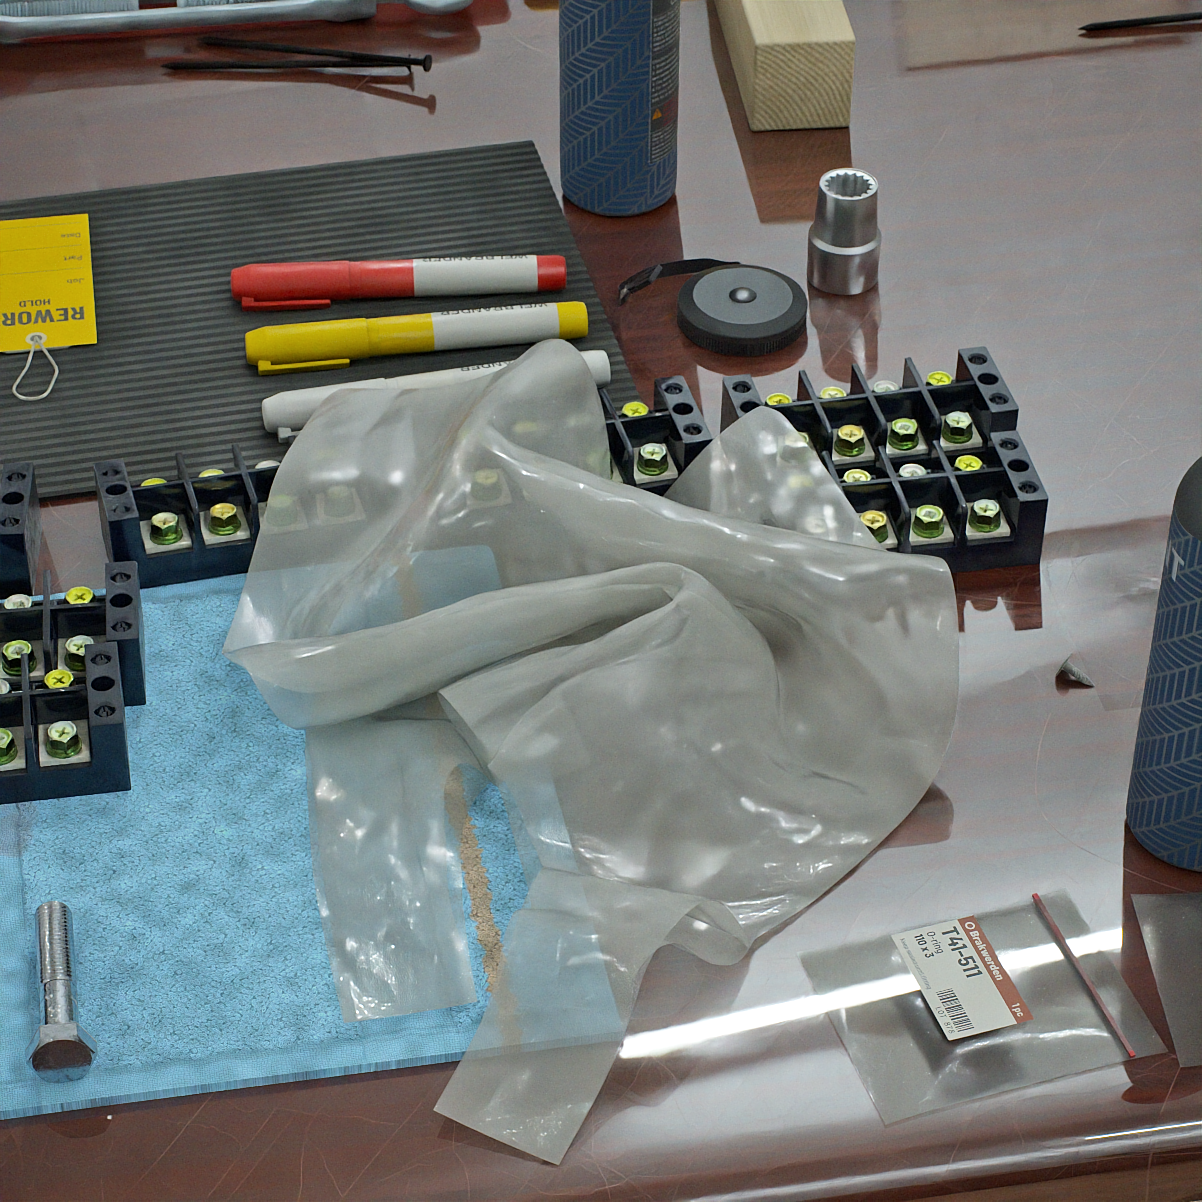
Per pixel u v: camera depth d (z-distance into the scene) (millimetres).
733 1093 934
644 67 1260
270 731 1051
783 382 1218
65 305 1246
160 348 1226
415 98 1383
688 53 1416
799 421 1162
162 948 973
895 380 1220
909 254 1289
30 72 1398
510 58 1411
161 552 1105
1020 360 1231
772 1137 921
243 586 1111
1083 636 1101
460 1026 949
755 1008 961
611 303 1259
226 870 1000
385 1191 904
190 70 1400
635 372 1222
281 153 1346
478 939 977
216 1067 935
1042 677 1083
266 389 1205
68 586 1116
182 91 1386
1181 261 1288
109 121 1365
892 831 1023
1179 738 975
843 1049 948
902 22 1441
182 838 1011
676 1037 952
